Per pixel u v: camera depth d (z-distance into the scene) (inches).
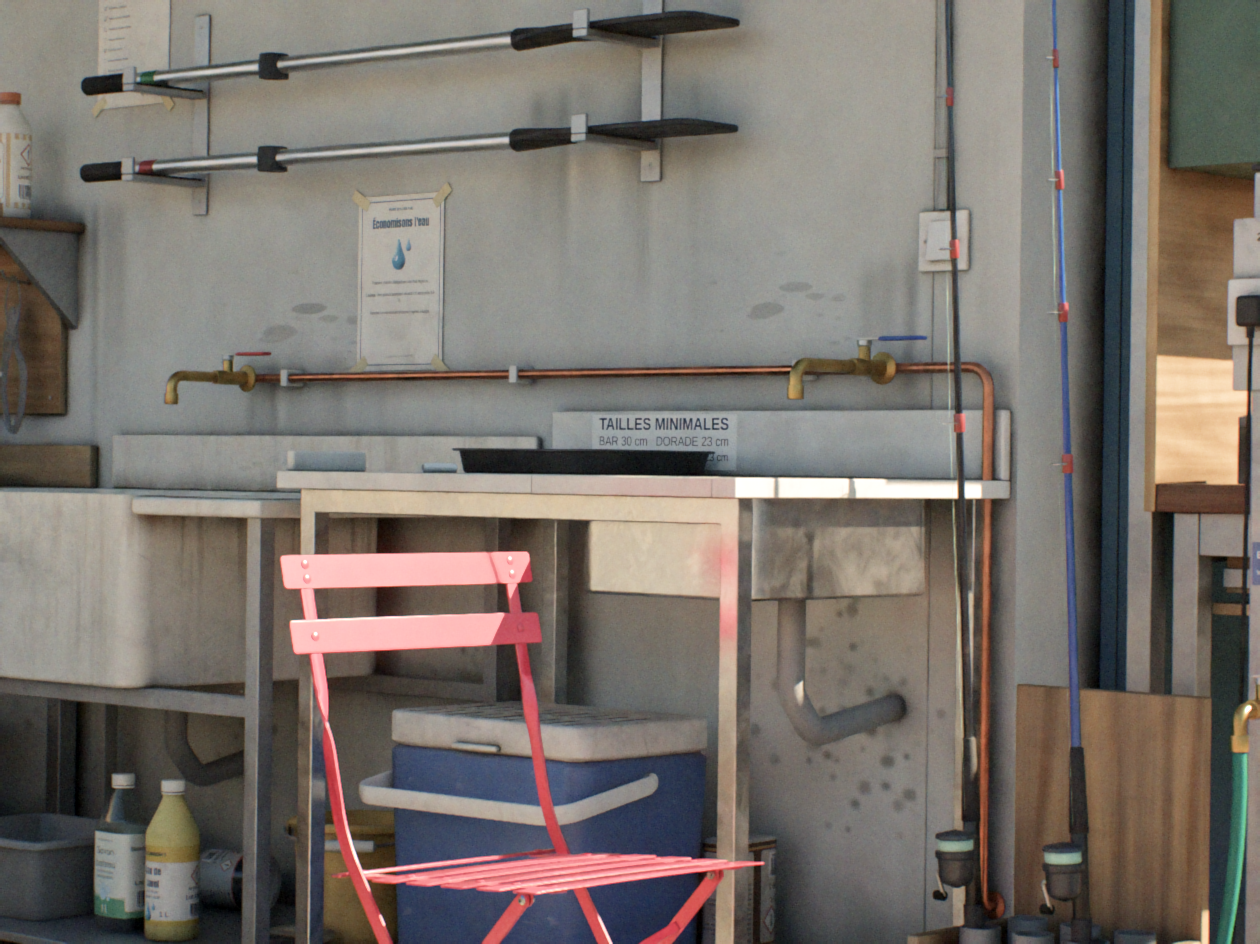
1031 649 167.96
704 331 182.49
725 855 151.45
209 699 178.89
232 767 207.80
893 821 172.39
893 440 171.58
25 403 227.58
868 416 172.82
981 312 168.57
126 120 220.77
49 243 222.52
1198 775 155.68
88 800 223.01
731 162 181.16
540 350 191.86
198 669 186.27
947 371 168.41
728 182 181.31
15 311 226.06
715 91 182.09
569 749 165.74
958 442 156.40
